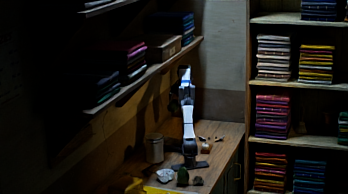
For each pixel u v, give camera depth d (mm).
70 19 1953
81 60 2393
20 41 1935
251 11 2963
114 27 2648
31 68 2018
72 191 2395
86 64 2361
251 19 2921
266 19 2909
